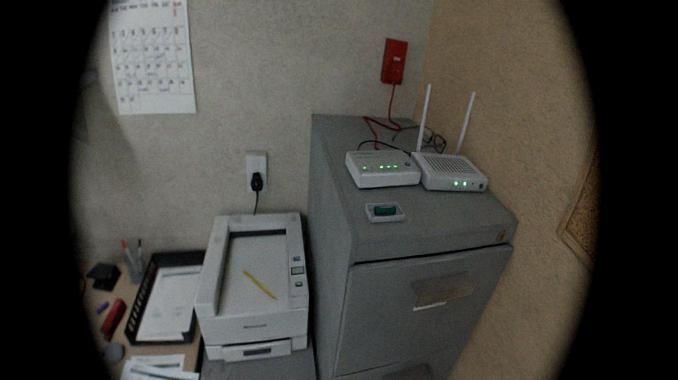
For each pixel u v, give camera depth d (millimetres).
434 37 901
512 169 595
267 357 848
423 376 683
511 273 596
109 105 769
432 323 617
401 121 1017
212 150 935
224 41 793
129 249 1018
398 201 562
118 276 955
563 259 457
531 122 536
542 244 511
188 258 1072
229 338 781
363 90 976
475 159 724
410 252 506
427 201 578
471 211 568
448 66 832
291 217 1046
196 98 844
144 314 866
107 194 893
